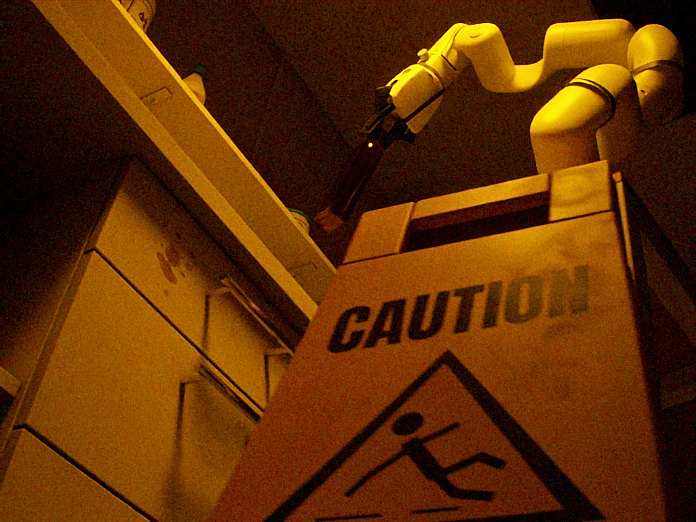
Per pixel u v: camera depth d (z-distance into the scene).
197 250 1.080
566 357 0.444
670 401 1.164
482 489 0.388
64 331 0.851
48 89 0.970
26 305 0.921
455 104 2.799
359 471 0.429
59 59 0.936
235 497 0.447
